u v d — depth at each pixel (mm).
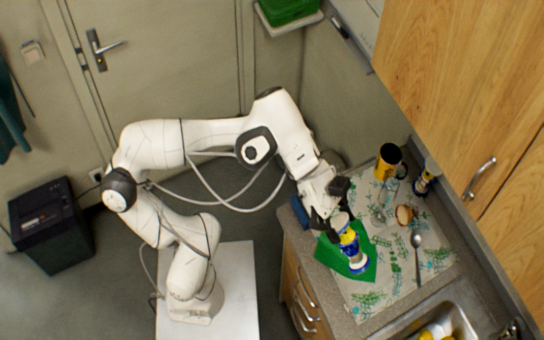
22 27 1629
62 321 2298
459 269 1517
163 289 1659
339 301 1463
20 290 2373
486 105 885
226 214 2646
